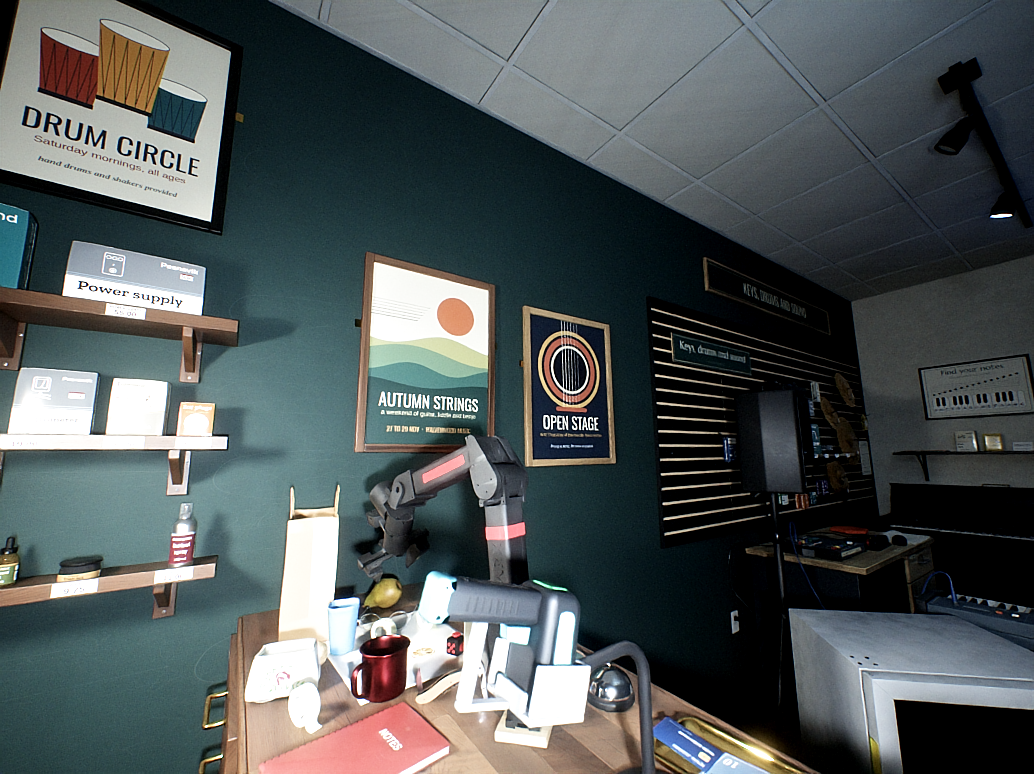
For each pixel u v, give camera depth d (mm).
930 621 1265
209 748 1070
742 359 2811
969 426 3503
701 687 2185
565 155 2115
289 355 1289
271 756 596
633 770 546
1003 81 1738
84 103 1085
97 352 1046
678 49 1581
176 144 1186
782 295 3325
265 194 1309
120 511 1033
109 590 881
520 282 1844
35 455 965
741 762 562
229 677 893
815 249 3156
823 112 1883
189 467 1109
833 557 2201
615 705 687
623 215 2321
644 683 515
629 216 2351
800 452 1845
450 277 1622
